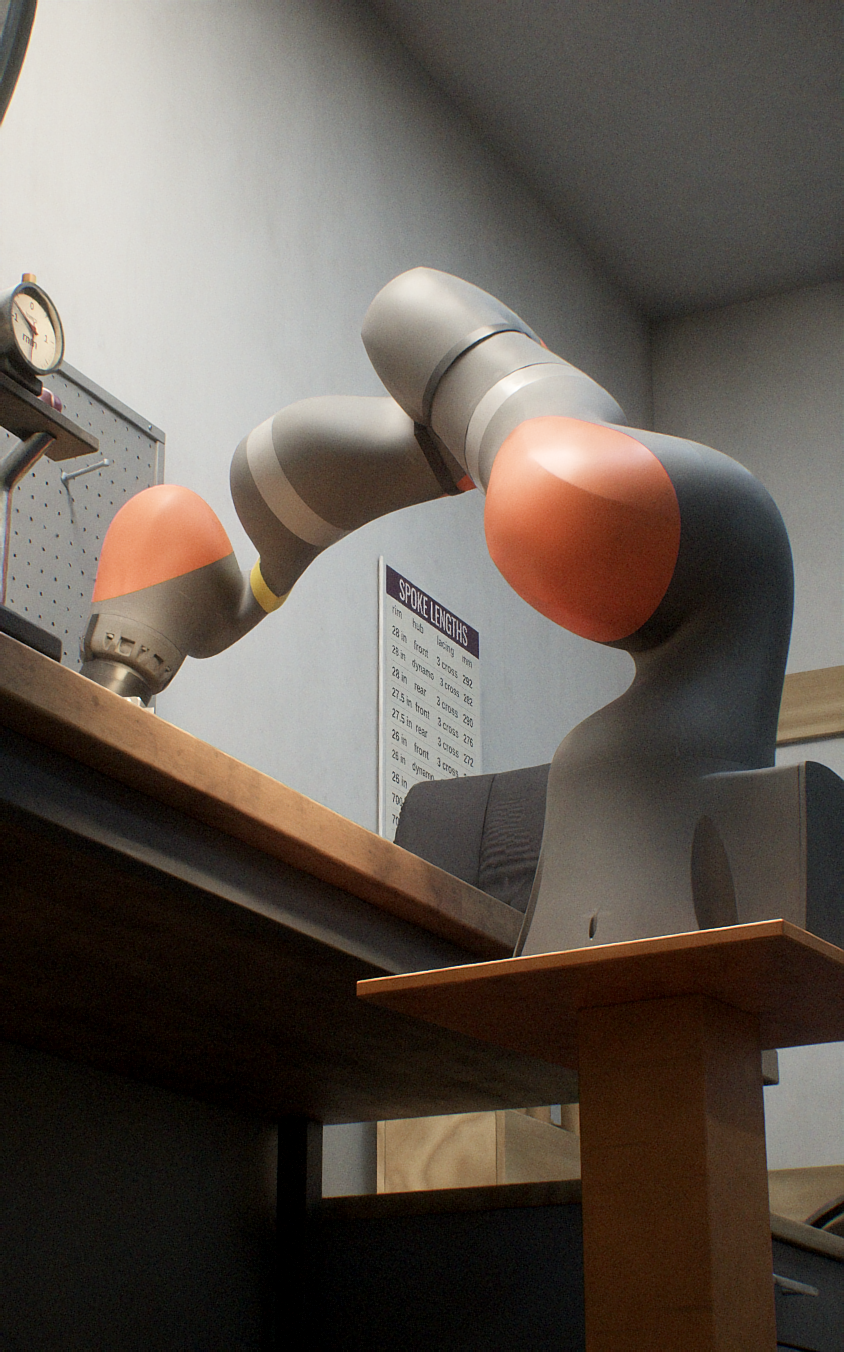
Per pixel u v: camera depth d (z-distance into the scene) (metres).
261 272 3.264
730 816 1.744
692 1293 1.658
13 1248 2.444
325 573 3.291
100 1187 2.595
